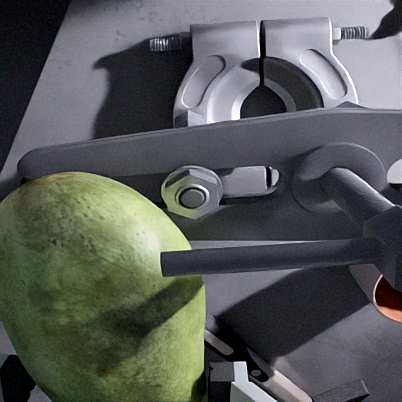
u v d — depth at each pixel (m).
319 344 0.556
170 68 0.440
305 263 0.148
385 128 0.218
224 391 0.203
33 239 0.172
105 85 0.445
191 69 0.413
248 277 0.522
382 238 0.146
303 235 0.238
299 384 0.578
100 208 0.178
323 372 0.572
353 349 0.560
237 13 0.422
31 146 0.465
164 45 0.414
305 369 0.569
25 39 1.209
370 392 0.585
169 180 0.221
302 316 0.541
